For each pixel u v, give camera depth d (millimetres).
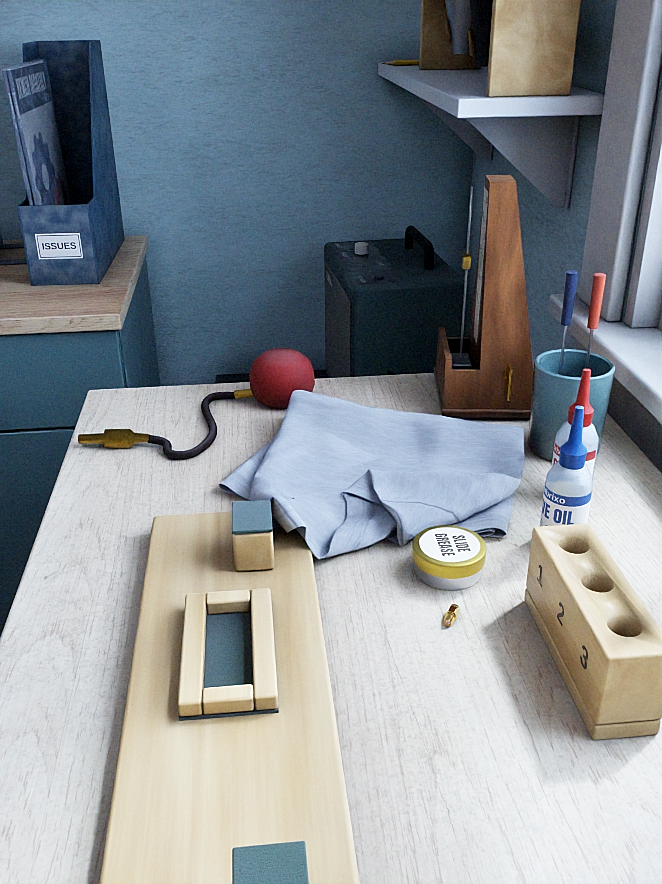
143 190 1438
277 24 1343
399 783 462
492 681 530
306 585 588
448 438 771
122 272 1248
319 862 400
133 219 1459
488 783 461
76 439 823
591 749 482
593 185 932
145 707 488
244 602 555
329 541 654
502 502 706
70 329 1087
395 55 1382
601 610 493
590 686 484
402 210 1501
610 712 477
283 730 472
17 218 1438
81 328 1088
